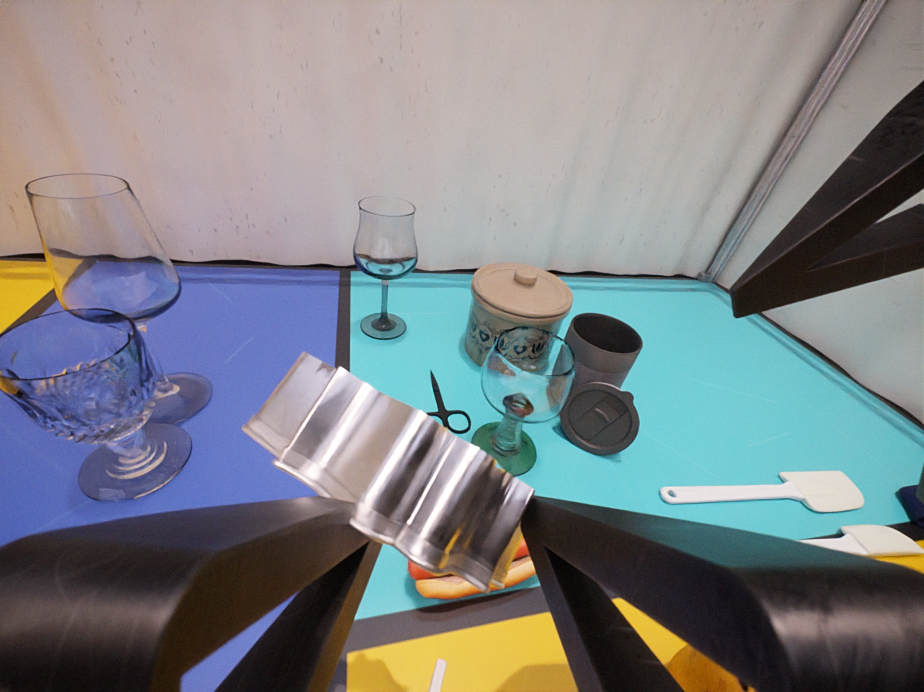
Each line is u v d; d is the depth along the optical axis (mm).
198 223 646
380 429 86
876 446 541
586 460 451
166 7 492
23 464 360
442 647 294
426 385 513
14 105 515
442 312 657
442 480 84
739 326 764
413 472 80
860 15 642
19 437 380
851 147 679
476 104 622
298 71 551
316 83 562
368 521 76
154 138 563
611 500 414
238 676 62
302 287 658
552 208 747
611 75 641
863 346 665
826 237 99
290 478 383
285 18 517
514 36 576
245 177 618
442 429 84
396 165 653
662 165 746
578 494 414
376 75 568
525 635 307
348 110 597
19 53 488
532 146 679
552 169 708
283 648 66
